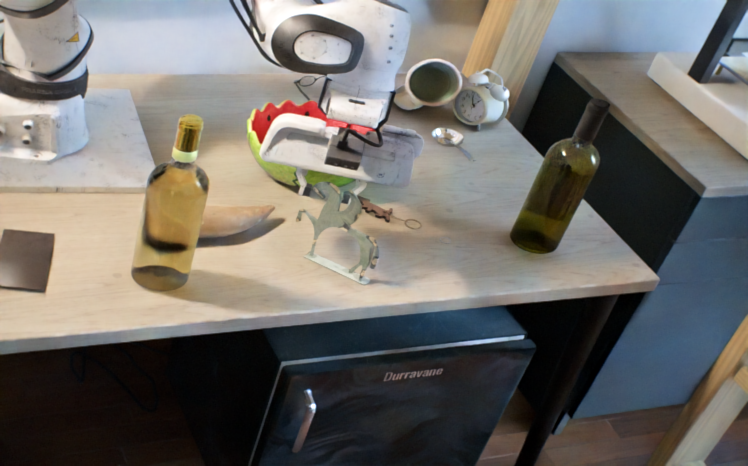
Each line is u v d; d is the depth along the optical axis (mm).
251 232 1771
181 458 2303
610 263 1893
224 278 1667
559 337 2511
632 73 2419
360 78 1578
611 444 2579
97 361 2468
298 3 1592
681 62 2347
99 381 2431
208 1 2082
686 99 2308
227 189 1852
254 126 1910
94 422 2336
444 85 2214
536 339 2588
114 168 1815
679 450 2124
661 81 2367
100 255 1656
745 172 2158
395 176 1651
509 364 2068
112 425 2339
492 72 2308
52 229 1683
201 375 2256
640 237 2252
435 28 2301
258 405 1999
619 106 2282
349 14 1546
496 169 2068
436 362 1988
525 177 2064
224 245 1731
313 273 1717
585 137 1744
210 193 1834
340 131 1568
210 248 1718
